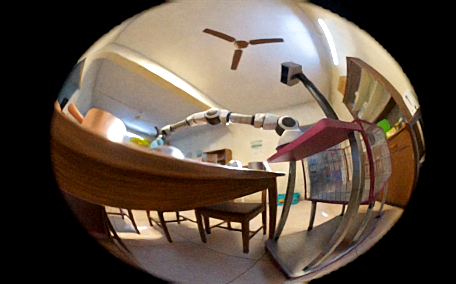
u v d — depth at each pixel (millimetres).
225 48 1172
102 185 52
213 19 411
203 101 2251
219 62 1503
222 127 3745
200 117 682
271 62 1488
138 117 2415
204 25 542
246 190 356
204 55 1289
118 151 61
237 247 443
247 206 703
